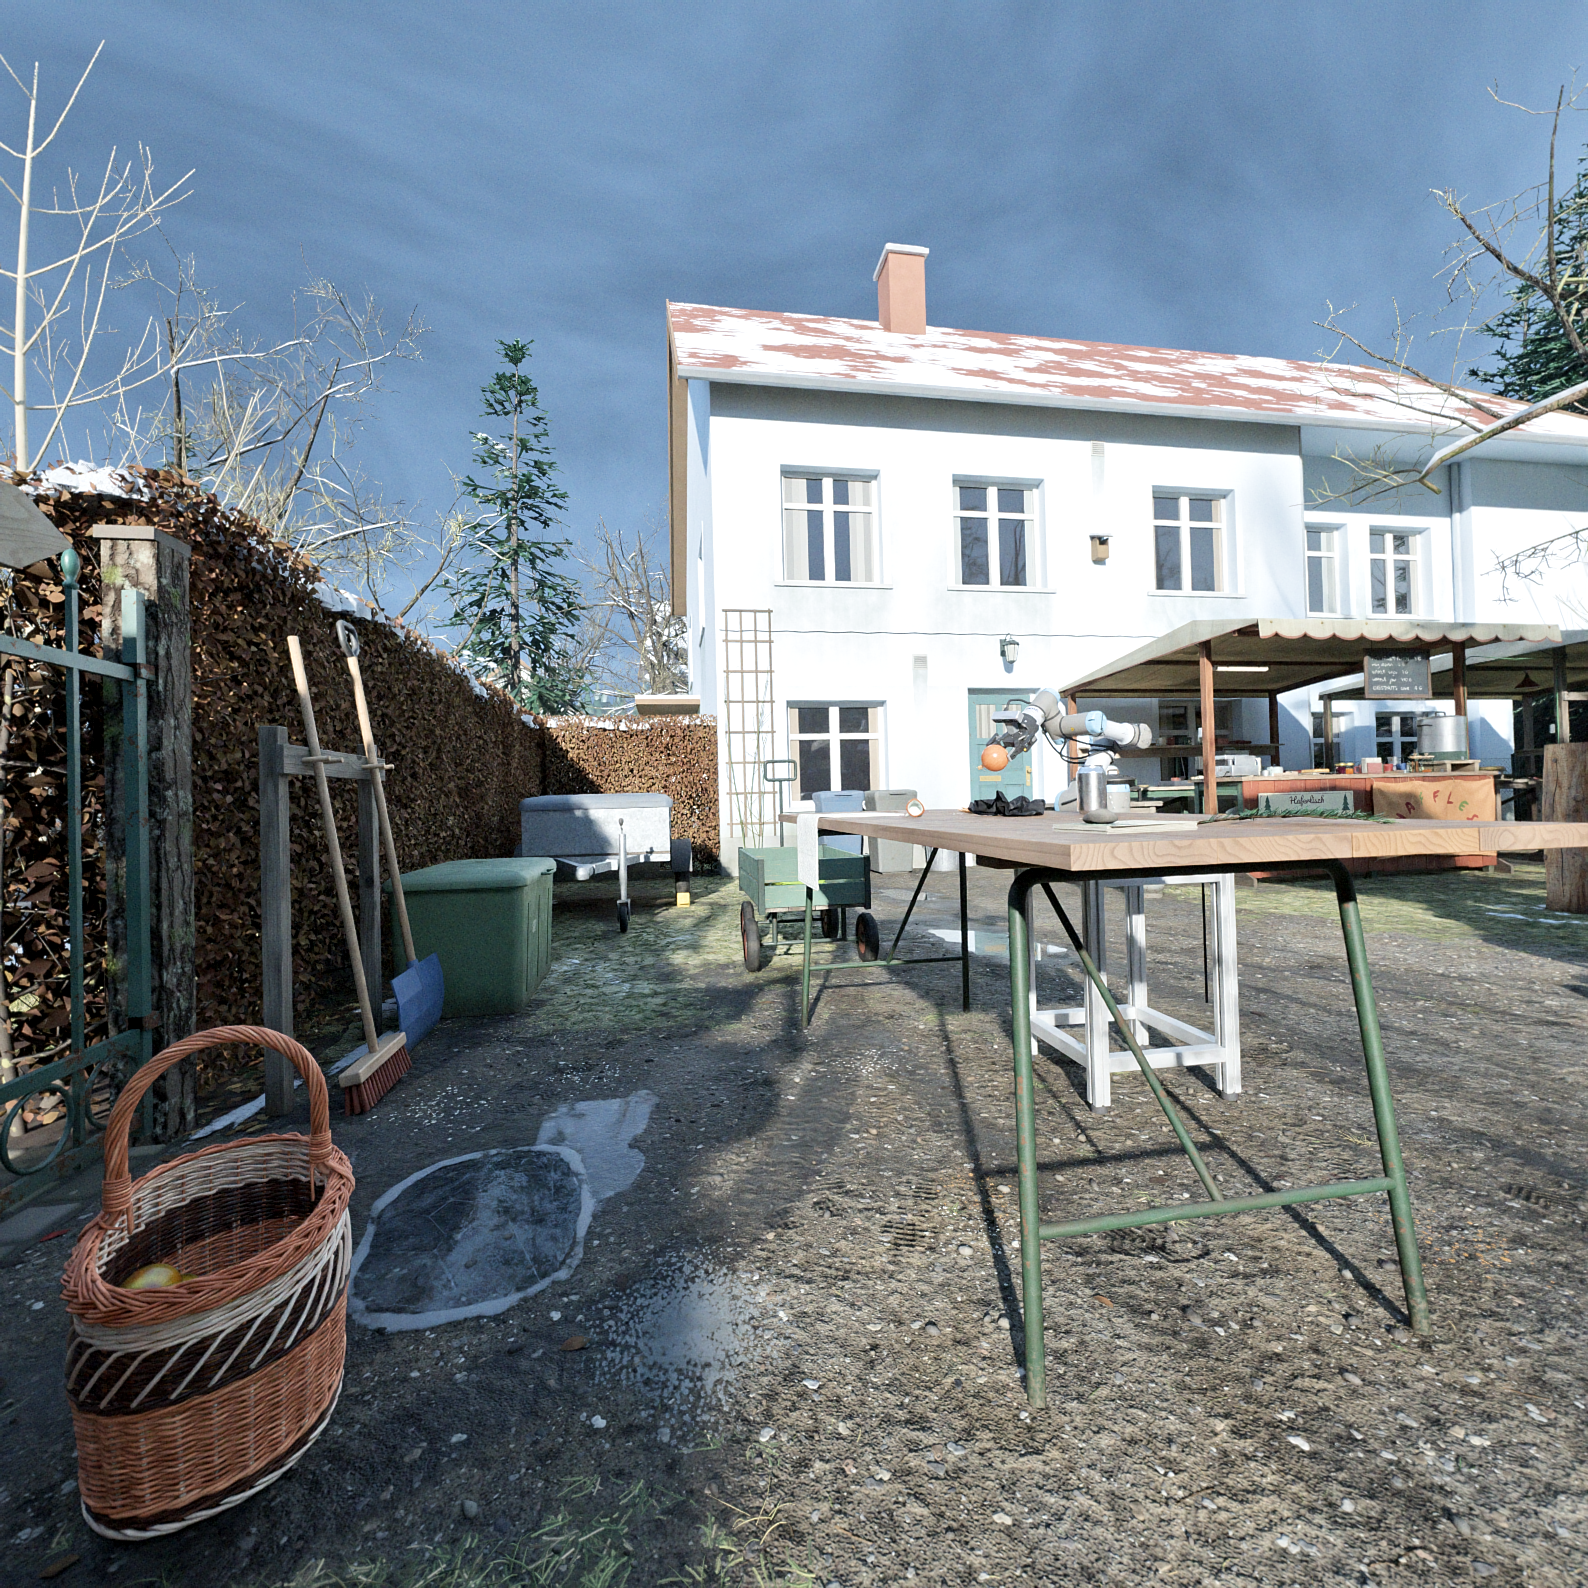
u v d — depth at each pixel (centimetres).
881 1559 76.3
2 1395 101.0
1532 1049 215.0
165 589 180.0
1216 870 107.2
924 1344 106.0
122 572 175.9
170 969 178.5
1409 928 396.4
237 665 222.6
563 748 745.8
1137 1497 82.2
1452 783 619.5
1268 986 290.8
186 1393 80.1
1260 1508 80.6
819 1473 86.1
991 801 173.7
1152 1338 106.0
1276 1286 116.3
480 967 277.4
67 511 186.6
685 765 770.1
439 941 274.5
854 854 352.2
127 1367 78.5
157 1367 79.3
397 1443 91.7
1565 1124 168.2
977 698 836.0
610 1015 274.7
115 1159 91.8
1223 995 185.1
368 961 252.4
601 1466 87.8
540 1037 250.8
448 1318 113.3
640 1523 80.7
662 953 384.8
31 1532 81.5
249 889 228.0
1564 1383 96.2
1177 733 881.1
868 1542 78.0
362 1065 195.5
